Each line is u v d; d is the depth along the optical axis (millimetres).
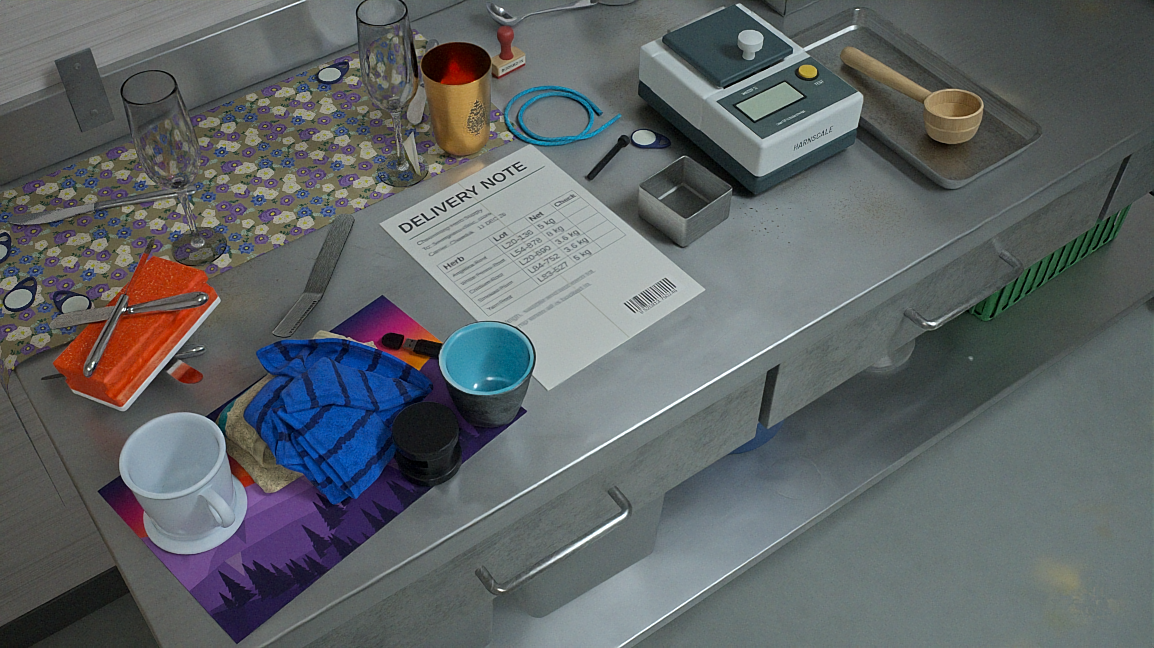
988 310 2090
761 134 1336
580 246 1338
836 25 1580
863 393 2010
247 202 1383
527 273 1312
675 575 1792
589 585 1781
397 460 1141
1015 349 2072
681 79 1402
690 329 1263
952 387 2019
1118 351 2364
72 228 1355
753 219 1368
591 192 1396
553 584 1782
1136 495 2151
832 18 1572
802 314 1277
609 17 1614
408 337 1252
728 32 1435
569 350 1243
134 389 1166
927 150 1443
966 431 2240
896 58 1557
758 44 1379
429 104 1381
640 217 1370
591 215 1370
